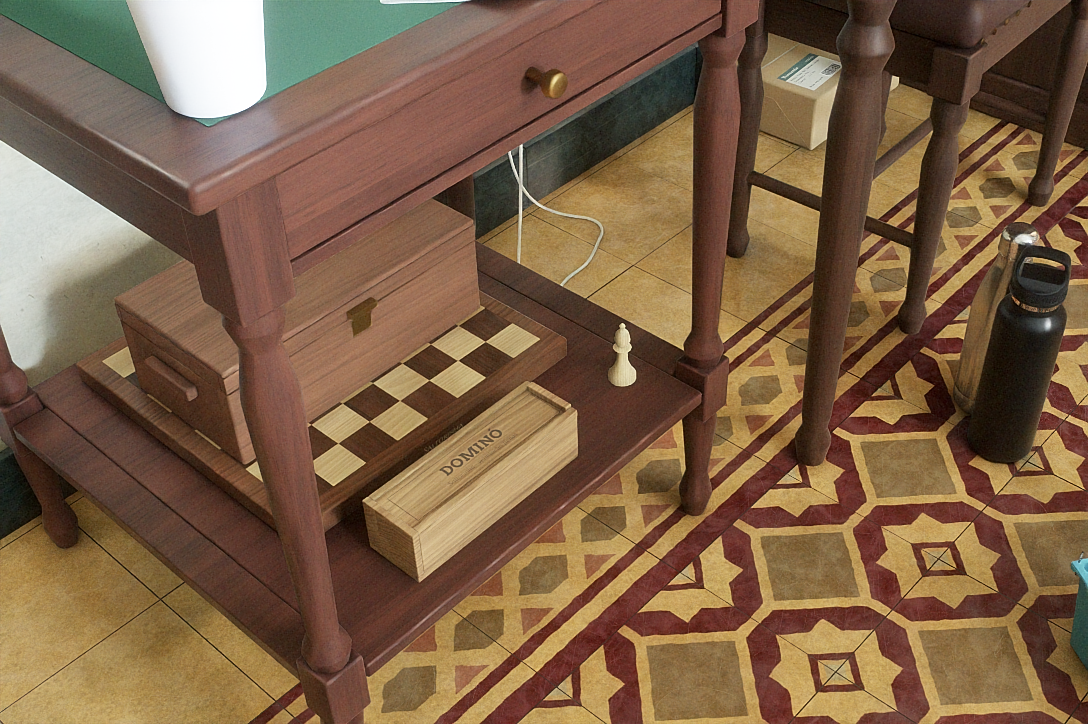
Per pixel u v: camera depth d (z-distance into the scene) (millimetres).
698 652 1363
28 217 1378
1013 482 1528
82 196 1415
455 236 1357
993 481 1529
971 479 1533
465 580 1185
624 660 1359
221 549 1224
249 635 1159
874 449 1575
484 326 1415
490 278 1519
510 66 929
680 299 1804
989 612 1389
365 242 1341
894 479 1537
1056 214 1923
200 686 1352
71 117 787
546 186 1994
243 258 813
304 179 830
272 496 959
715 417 1414
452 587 1179
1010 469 1543
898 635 1371
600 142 2047
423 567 1179
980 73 1500
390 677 1352
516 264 1538
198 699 1340
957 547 1457
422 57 825
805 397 1500
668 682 1336
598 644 1375
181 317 1259
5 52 849
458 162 932
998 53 1551
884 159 1794
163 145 756
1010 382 1470
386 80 804
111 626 1414
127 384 1364
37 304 1431
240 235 803
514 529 1229
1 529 1508
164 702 1339
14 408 1353
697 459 1444
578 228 1938
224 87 760
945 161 1557
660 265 1863
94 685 1357
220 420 1253
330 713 1107
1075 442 1572
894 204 1956
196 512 1258
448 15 867
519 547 1220
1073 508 1494
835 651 1358
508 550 1210
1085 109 2014
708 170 1205
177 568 1208
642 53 1038
